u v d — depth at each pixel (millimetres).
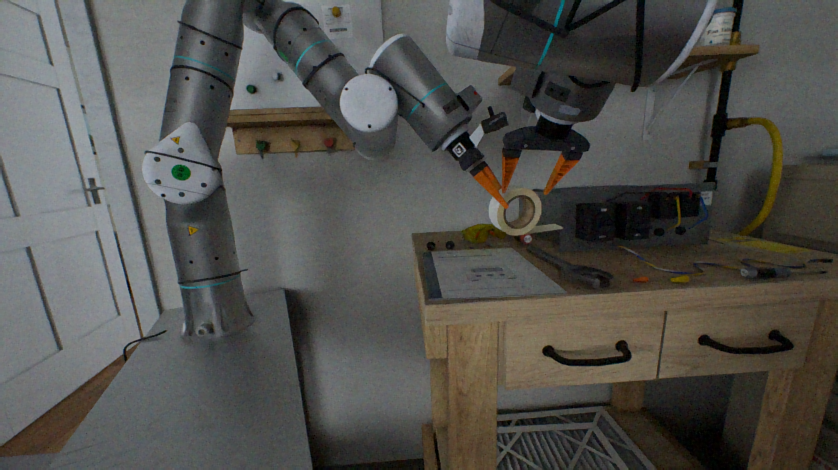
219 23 596
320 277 1028
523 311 493
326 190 969
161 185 587
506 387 559
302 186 963
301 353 1082
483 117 946
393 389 1131
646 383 1179
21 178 1489
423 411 1157
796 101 983
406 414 1156
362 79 546
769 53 948
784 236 903
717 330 555
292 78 886
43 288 1551
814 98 983
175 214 685
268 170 948
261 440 441
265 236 990
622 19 260
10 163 1448
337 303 1050
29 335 1486
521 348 544
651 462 942
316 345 1079
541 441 999
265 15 651
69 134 1760
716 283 515
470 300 493
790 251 656
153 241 976
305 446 428
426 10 877
